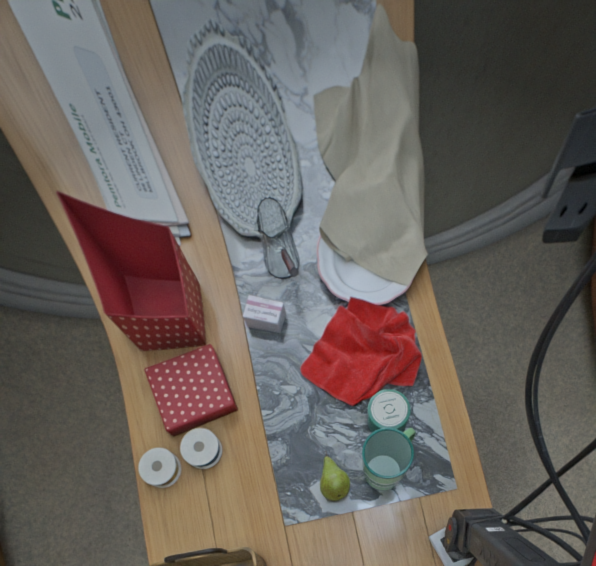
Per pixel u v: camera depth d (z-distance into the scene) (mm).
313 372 732
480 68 1243
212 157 764
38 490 1477
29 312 1542
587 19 1304
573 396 1520
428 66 1197
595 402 1518
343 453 718
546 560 392
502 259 1577
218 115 766
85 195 763
